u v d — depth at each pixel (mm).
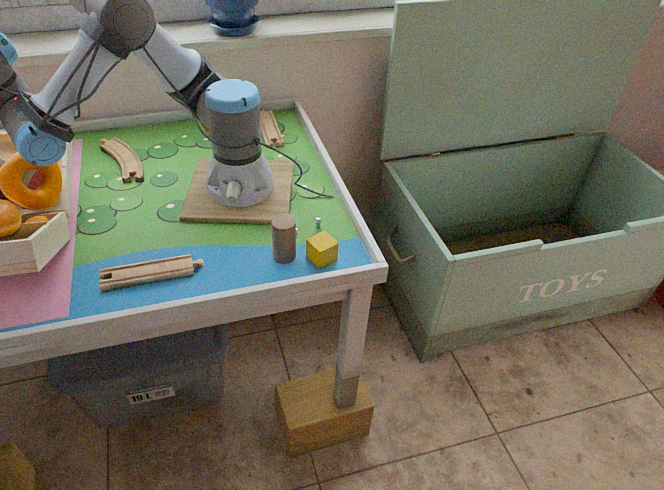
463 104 1388
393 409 1322
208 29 1192
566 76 1422
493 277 1244
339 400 1142
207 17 1231
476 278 1227
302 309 1554
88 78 732
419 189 1520
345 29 1217
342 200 1004
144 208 977
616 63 1441
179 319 800
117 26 705
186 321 848
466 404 1339
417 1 1175
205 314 809
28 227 805
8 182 840
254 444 1244
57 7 1131
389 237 1414
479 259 1180
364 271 846
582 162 1637
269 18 1255
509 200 1663
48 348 802
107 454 1218
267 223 952
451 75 1320
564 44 1354
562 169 1633
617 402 1356
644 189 1474
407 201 1319
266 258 889
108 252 888
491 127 1465
